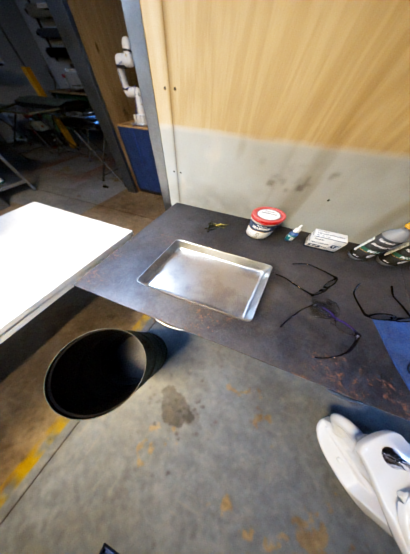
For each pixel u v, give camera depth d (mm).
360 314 464
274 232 681
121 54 1320
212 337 419
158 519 732
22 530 709
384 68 302
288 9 286
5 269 659
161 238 646
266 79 364
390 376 373
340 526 729
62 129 3311
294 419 945
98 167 3050
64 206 2241
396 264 553
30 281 626
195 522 729
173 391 1015
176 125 511
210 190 679
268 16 299
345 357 396
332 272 556
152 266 511
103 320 1281
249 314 432
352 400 422
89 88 1463
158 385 1032
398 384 364
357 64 308
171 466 828
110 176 2829
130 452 855
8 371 1064
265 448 872
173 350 1157
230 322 444
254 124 440
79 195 2425
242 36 327
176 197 785
